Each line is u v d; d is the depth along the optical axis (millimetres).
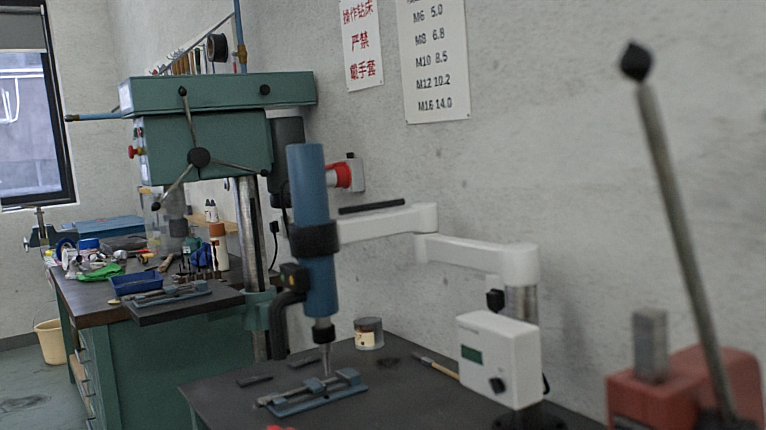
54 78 4889
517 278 1076
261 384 1496
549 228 1225
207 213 2967
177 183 1754
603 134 1085
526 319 1093
